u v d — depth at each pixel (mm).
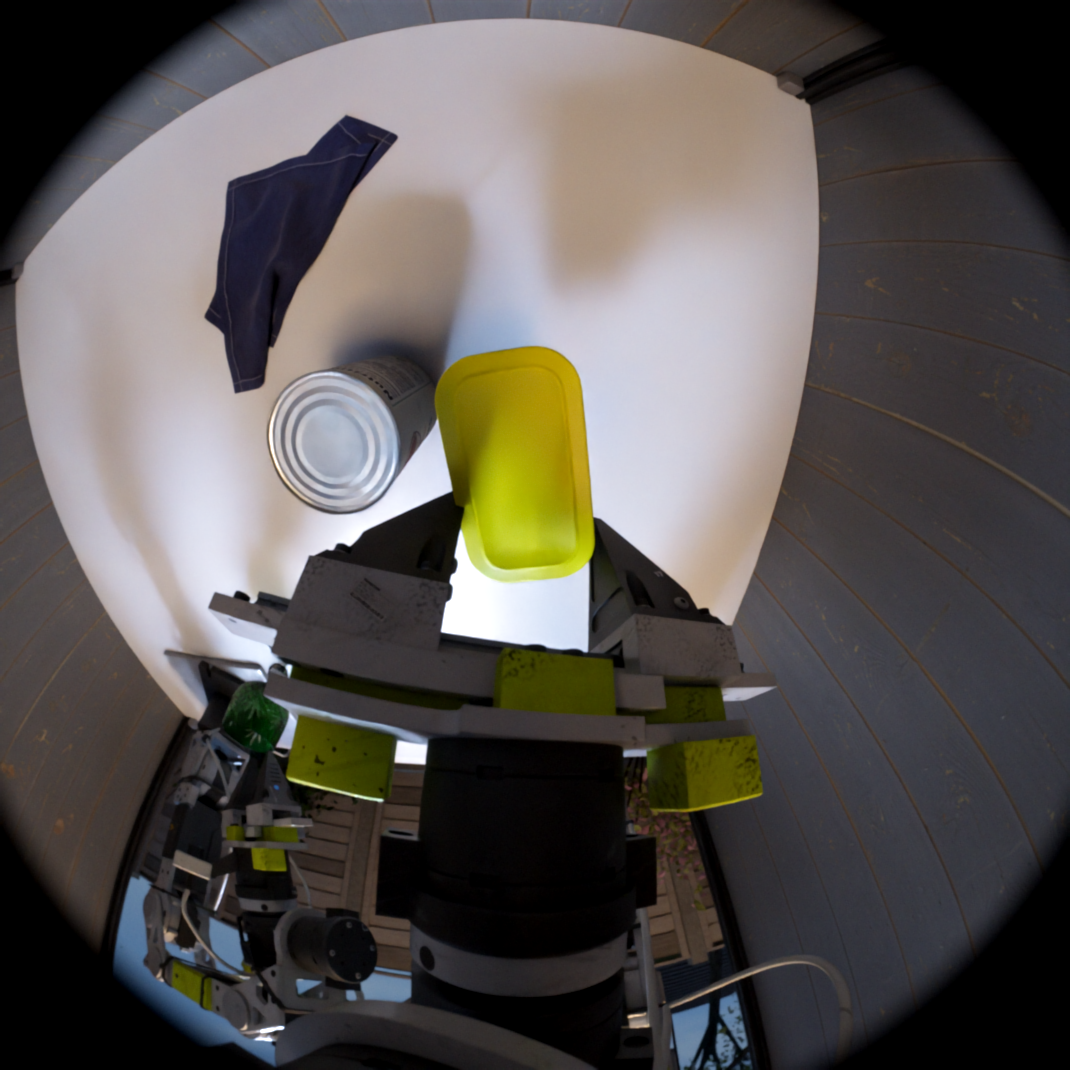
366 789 81
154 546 306
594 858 62
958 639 131
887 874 122
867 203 136
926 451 158
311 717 86
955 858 72
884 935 87
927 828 109
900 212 112
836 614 253
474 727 70
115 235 121
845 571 245
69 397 188
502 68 129
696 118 154
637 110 154
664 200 197
